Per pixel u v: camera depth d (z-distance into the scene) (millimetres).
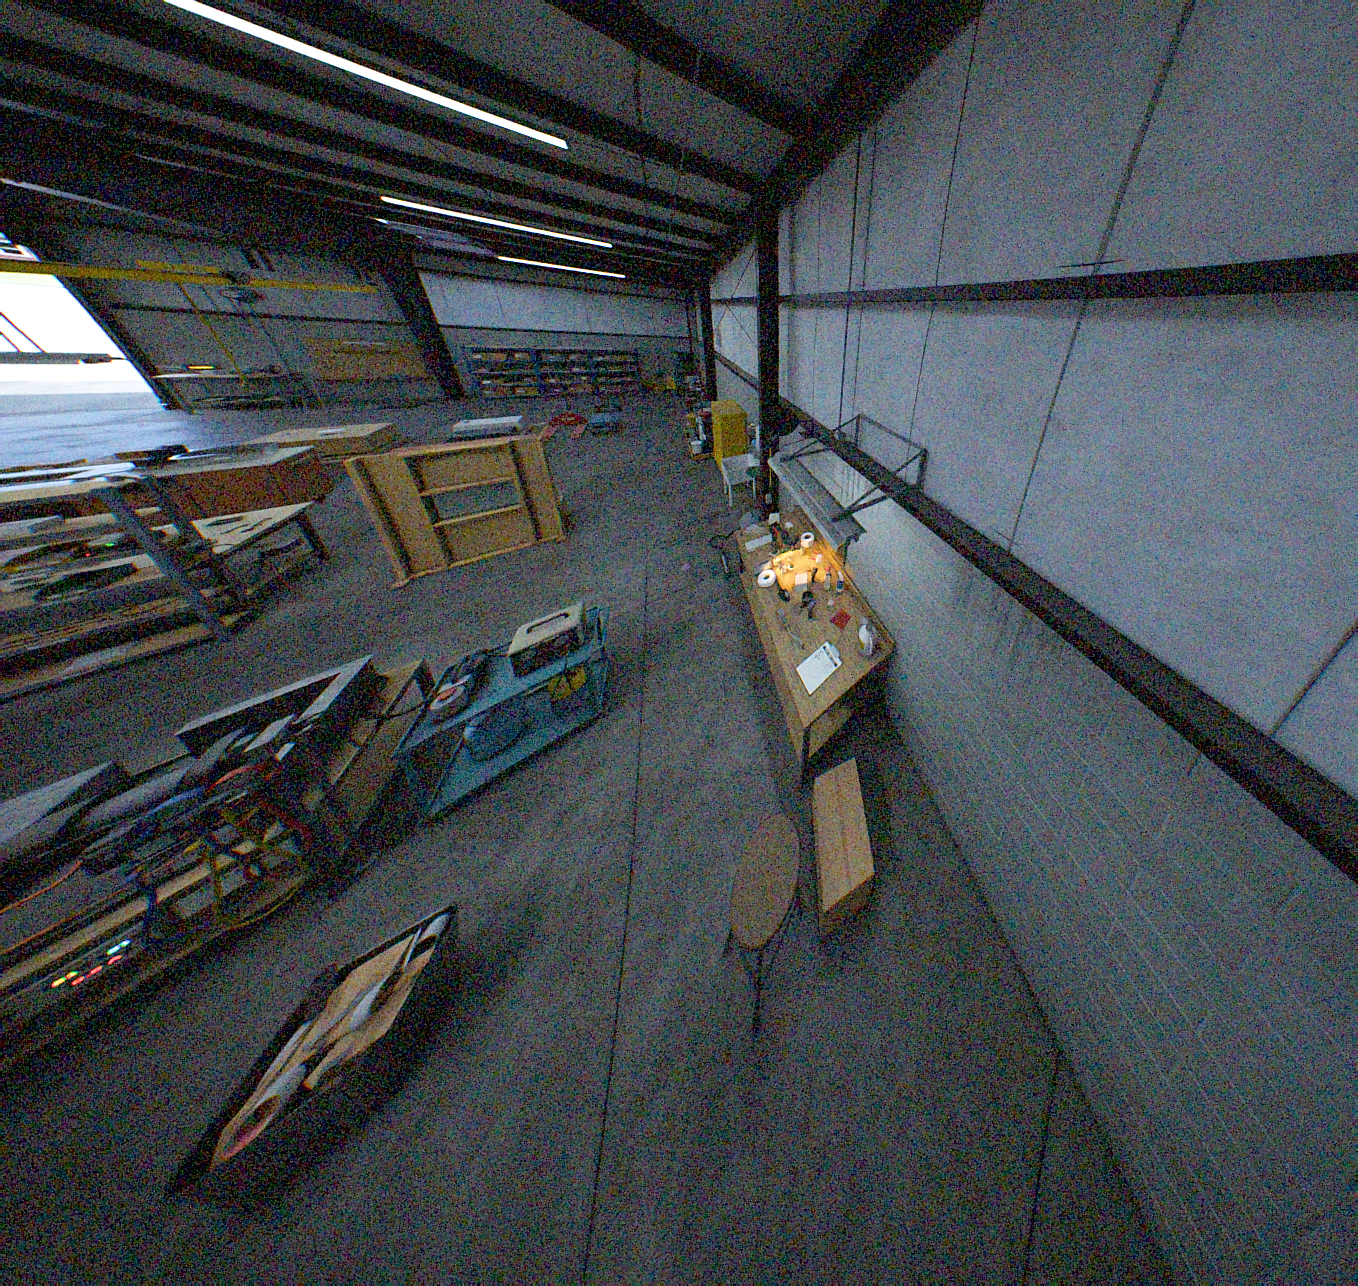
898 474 2481
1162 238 1115
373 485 3317
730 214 4881
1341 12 843
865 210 2494
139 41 2581
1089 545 1383
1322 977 966
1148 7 1122
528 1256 1381
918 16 1571
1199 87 1030
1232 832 1046
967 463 1894
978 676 1803
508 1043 1619
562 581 3683
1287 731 1033
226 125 3705
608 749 2404
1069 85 1295
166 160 4473
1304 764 1021
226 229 5110
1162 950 1258
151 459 4021
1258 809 992
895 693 2552
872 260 2484
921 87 1907
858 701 2631
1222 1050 1173
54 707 2695
